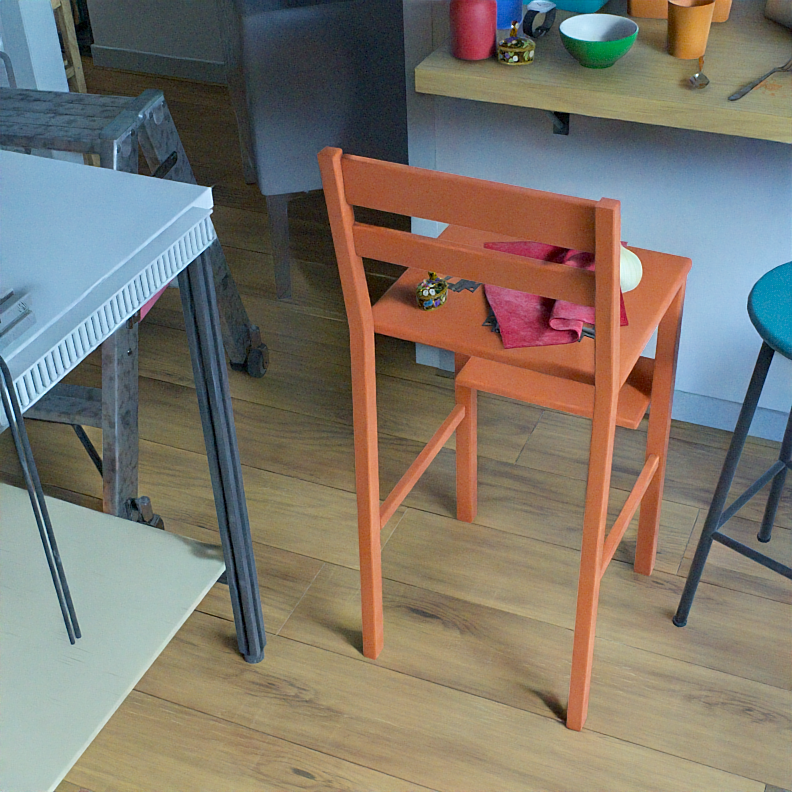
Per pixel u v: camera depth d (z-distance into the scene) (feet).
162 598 6.563
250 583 6.875
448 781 6.488
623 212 8.146
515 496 8.269
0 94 7.666
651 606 7.435
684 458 8.529
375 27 9.154
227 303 8.944
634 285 6.092
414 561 7.806
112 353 7.354
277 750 6.680
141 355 9.747
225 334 9.109
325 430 8.906
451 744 6.676
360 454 6.387
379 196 5.355
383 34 9.195
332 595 7.592
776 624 7.289
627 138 7.843
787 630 7.249
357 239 5.599
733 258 8.022
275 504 8.282
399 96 9.492
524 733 6.718
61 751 5.790
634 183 7.998
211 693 7.009
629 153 7.895
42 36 9.414
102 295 4.823
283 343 9.818
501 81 6.216
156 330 10.027
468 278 5.459
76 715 5.957
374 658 7.163
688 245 8.095
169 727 6.827
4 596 6.612
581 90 6.081
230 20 9.636
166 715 6.894
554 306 5.984
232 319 9.077
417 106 8.287
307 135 9.504
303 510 8.225
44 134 7.174
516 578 7.658
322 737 6.740
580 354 5.766
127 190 5.511
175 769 6.603
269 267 10.770
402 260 5.562
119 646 6.301
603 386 5.507
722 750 6.589
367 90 9.405
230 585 6.834
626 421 6.761
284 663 7.169
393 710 6.872
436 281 6.099
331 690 6.999
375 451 6.434
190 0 13.659
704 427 8.769
